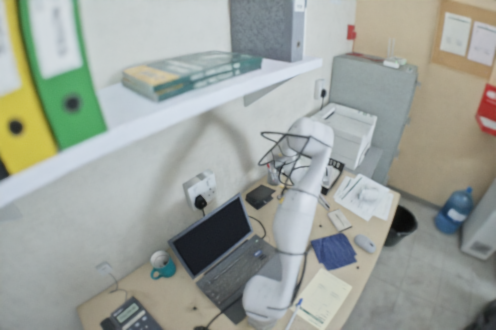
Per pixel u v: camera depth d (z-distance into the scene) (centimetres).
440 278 107.3
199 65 46.0
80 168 46.6
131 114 31.9
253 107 97.5
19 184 17.1
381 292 111.2
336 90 157.5
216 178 93.0
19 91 15.5
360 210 96.9
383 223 88.4
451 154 146.0
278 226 45.3
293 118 130.5
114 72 47.8
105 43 43.4
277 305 37.0
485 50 100.7
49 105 19.1
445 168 153.0
